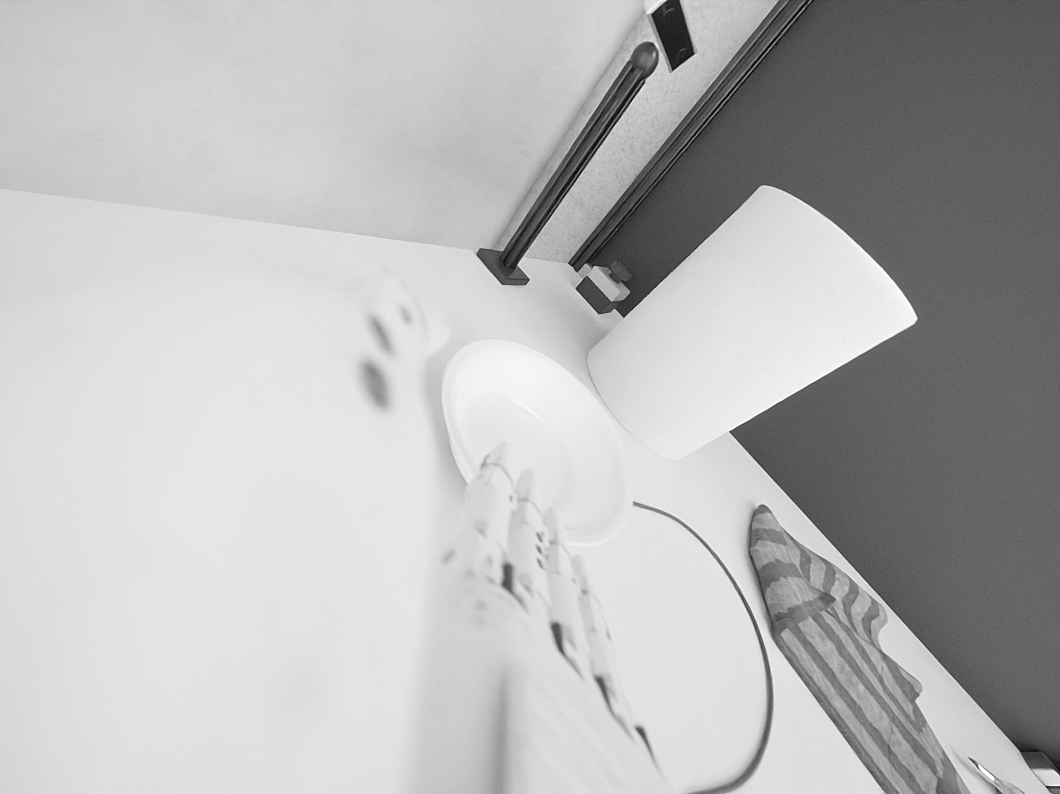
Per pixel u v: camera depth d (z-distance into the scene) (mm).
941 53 405
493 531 86
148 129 305
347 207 500
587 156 372
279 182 413
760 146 516
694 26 542
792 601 327
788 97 486
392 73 400
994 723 580
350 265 281
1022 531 470
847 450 555
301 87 355
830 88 462
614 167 659
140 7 252
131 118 293
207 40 287
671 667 223
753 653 283
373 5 340
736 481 507
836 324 282
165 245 193
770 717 244
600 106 341
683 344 341
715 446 547
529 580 89
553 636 78
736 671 258
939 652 556
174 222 206
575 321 516
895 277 476
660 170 570
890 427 519
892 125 441
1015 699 518
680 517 347
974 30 388
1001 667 518
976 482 483
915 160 438
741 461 580
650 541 293
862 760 279
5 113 248
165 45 274
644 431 388
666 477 383
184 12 267
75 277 156
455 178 591
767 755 225
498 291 420
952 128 415
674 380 352
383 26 359
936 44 405
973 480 485
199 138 333
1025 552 474
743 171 535
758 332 304
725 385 334
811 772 239
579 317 538
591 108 652
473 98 494
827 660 331
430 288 332
